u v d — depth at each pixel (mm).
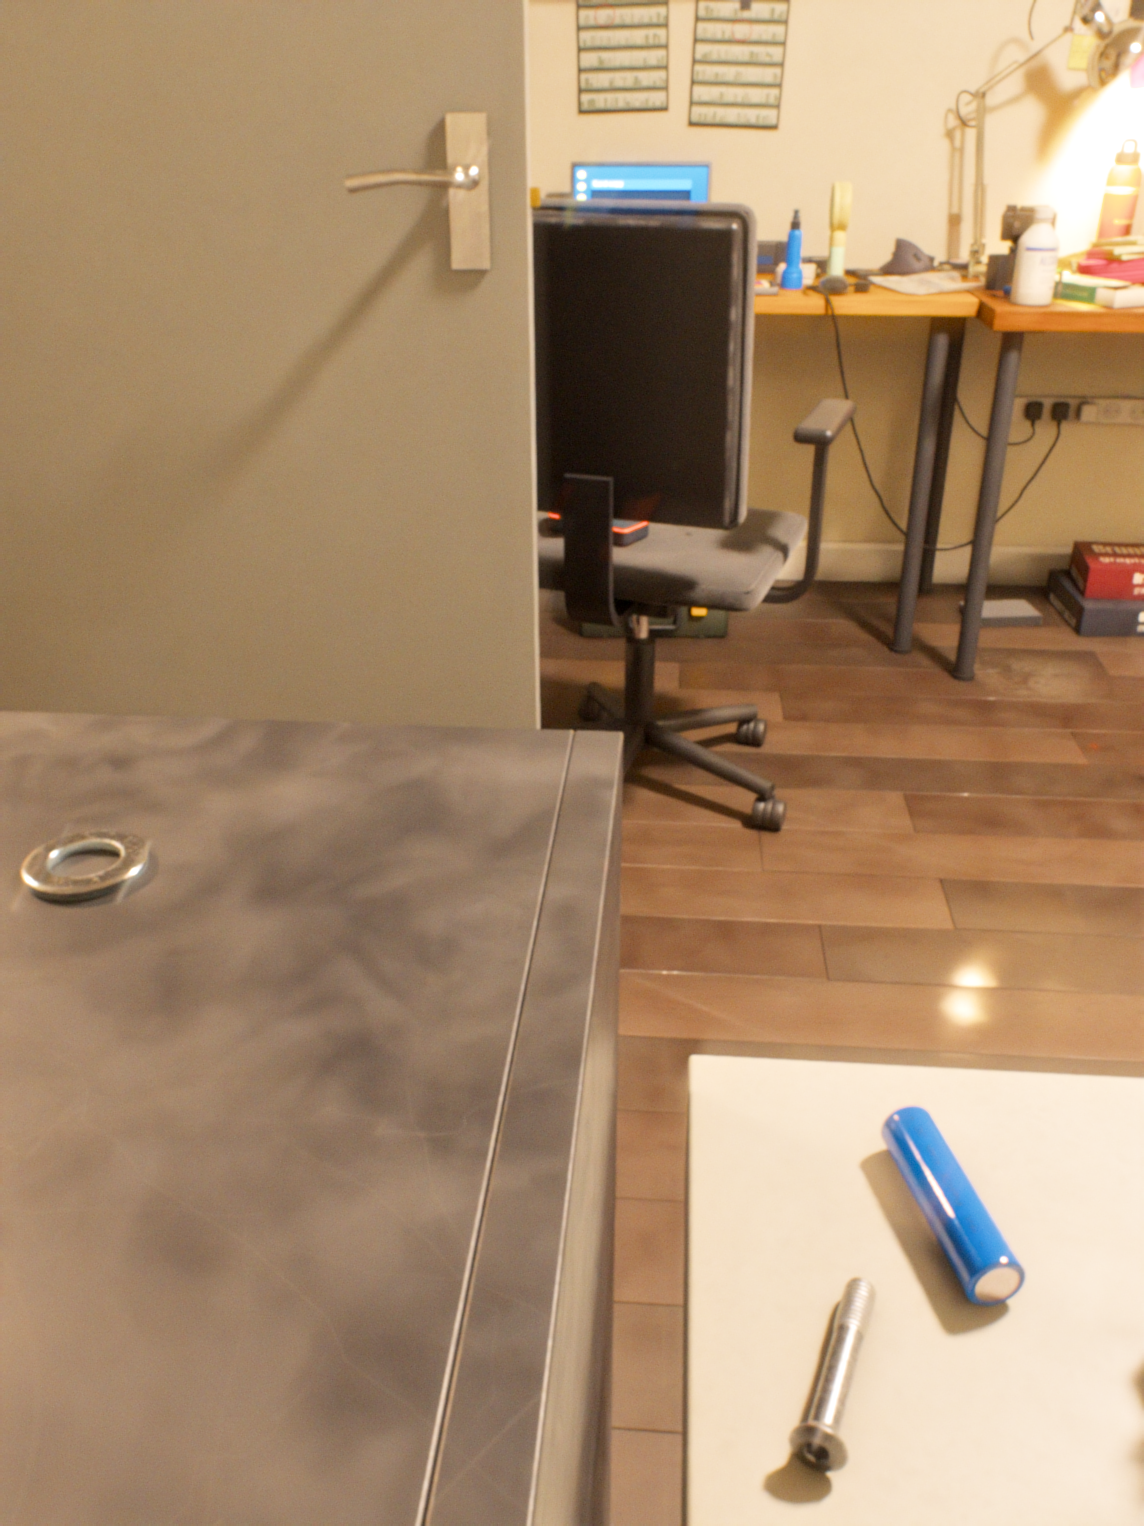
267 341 1417
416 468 1474
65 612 1576
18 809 350
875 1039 1682
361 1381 194
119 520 1519
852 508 3211
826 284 2525
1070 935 1891
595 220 1641
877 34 2744
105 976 283
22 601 1572
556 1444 213
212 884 316
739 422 1739
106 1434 186
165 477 1492
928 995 1764
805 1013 1730
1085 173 2831
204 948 293
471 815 347
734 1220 402
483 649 1572
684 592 1908
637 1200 1437
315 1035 265
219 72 1299
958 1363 357
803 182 2885
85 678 1615
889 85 2785
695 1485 325
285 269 1382
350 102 1305
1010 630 2975
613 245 1645
